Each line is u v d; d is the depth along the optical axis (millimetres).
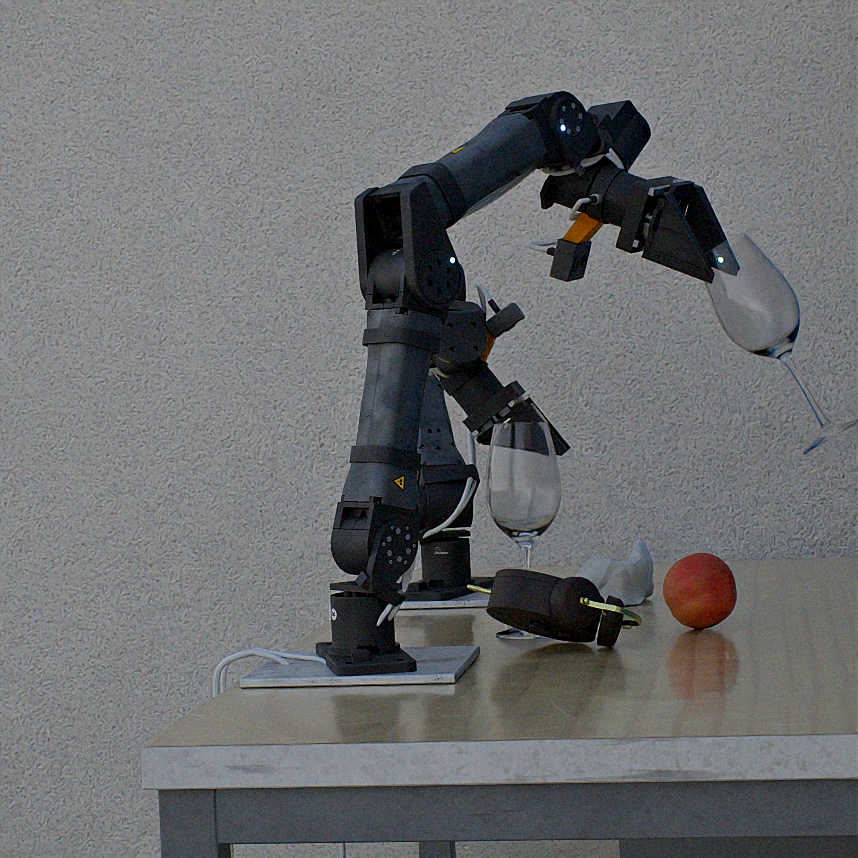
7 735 3504
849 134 3306
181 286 3445
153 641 3468
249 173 3425
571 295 3367
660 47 3338
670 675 2036
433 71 3383
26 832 3505
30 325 3478
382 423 2148
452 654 2179
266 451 3435
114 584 3473
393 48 3390
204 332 3442
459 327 2600
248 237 3428
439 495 2721
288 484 3433
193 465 3451
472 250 3384
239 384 3438
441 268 2165
